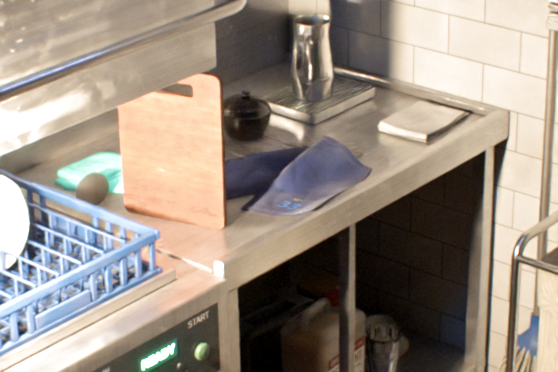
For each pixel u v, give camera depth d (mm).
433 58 3787
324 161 3397
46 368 2711
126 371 2842
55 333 2784
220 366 3055
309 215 3190
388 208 4045
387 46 3869
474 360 3943
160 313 2884
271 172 3428
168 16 2690
